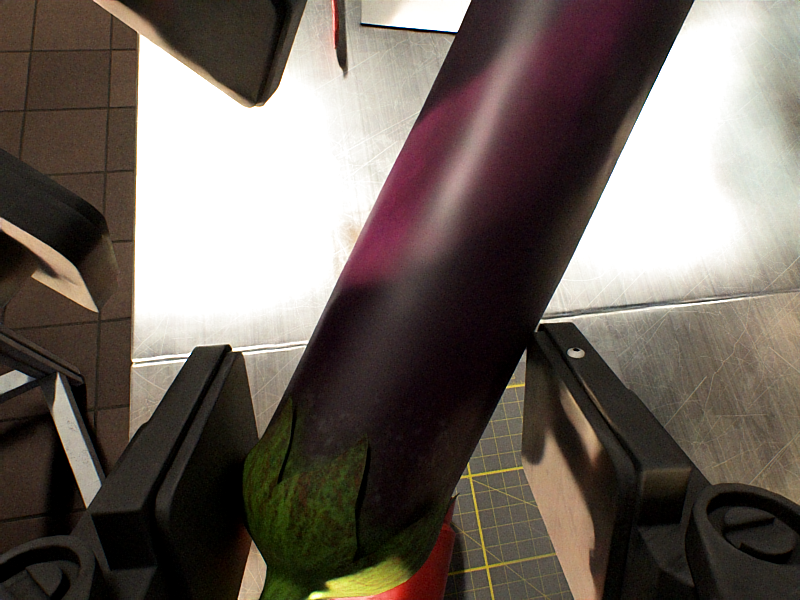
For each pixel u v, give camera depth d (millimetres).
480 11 107
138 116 390
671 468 58
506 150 90
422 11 462
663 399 363
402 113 421
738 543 54
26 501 1080
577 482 74
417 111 424
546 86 94
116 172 1368
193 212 368
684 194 428
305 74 423
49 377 1038
